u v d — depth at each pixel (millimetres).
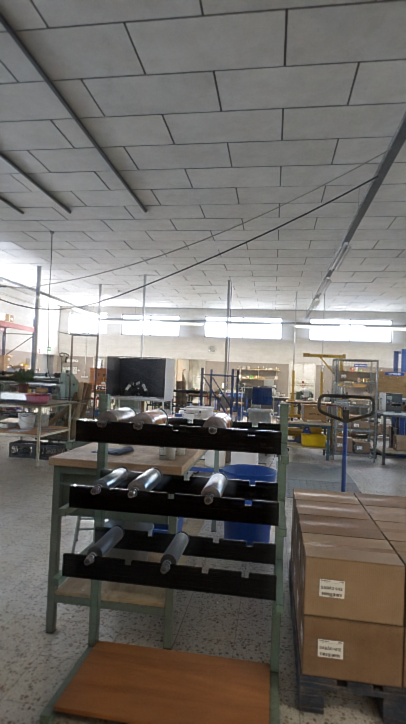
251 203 6870
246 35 3524
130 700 1746
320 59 3753
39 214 7747
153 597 2242
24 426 6622
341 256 7746
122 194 6736
